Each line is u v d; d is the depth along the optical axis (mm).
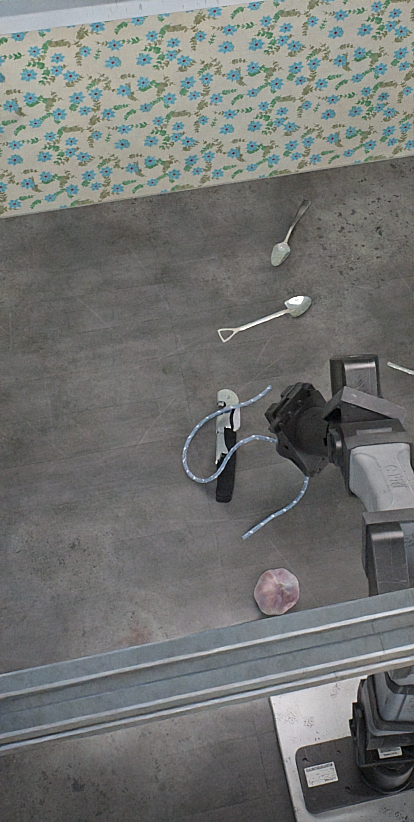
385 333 1658
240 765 1278
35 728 524
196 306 1684
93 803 1251
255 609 1392
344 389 1227
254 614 1388
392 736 1163
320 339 1649
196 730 1301
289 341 1646
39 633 1370
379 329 1662
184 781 1266
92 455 1524
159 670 548
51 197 1776
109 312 1675
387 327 1665
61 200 1786
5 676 538
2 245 1753
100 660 544
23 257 1738
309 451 1319
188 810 1247
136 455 1525
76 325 1659
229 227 1783
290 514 1473
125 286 1706
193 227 1782
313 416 1310
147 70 1613
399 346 1643
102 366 1614
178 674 546
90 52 1564
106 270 1725
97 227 1779
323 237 1772
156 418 1562
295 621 557
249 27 1591
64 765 1275
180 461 1520
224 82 1664
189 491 1492
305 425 1311
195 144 1753
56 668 541
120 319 1667
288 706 1307
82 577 1415
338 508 1480
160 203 1813
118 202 1813
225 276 1721
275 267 1733
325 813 1236
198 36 1584
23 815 1242
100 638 1367
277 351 1635
